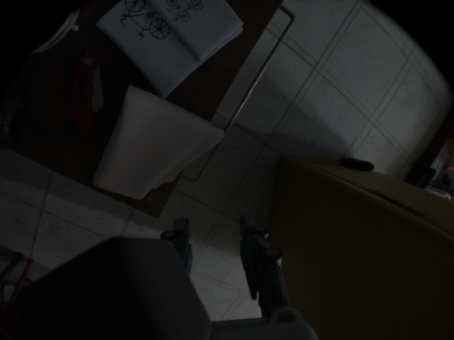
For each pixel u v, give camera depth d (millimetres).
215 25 355
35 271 1422
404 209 637
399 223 563
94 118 399
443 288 435
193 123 279
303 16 1039
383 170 1512
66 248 1389
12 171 1129
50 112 381
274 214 1431
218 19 351
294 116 1265
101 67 366
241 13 363
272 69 1140
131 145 304
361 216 704
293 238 1177
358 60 1172
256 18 370
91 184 453
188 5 336
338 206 818
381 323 613
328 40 1107
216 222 1480
